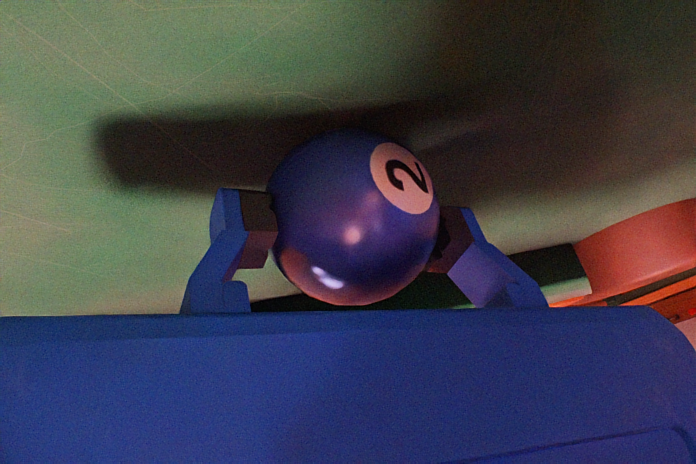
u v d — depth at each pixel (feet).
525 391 0.449
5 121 0.435
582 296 1.605
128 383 0.333
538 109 0.705
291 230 0.510
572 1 0.512
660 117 0.863
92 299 0.859
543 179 0.976
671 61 0.691
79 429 0.308
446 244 0.591
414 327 0.446
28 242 0.629
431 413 0.401
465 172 0.832
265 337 0.388
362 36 0.469
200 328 0.375
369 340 0.421
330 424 0.366
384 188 0.503
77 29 0.374
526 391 0.449
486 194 0.958
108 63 0.411
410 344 0.434
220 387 0.353
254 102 0.510
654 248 1.836
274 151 0.604
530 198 1.060
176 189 0.617
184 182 0.608
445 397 0.415
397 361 0.419
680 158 1.114
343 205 0.494
